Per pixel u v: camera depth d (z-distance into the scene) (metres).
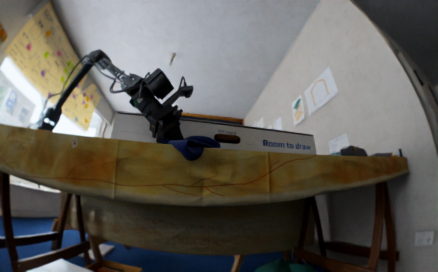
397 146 0.641
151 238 0.870
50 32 1.043
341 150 0.583
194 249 0.902
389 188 0.654
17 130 0.244
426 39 1.060
